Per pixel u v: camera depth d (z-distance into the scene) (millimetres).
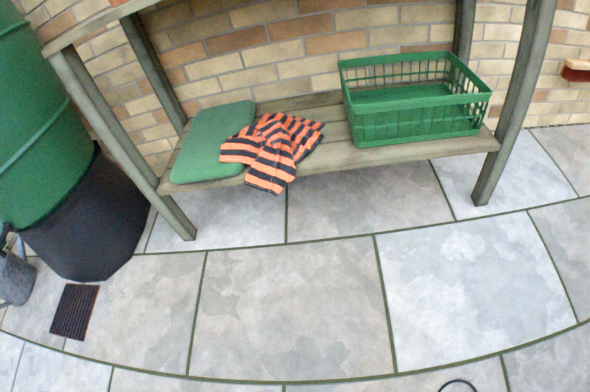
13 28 504
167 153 1257
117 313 885
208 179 803
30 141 625
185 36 855
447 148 719
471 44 803
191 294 900
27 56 575
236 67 956
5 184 597
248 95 1046
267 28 854
